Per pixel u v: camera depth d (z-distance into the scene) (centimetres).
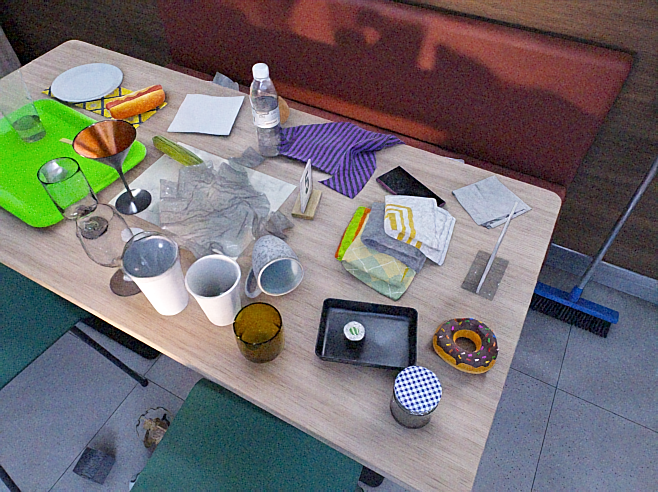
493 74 134.7
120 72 132.9
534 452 139.9
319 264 92.0
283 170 109.3
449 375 77.4
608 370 155.9
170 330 83.1
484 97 140.9
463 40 132.2
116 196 104.3
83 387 153.9
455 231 97.0
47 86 132.2
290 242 95.6
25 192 104.9
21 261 93.1
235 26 167.5
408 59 144.2
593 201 156.2
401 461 69.1
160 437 128.3
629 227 156.4
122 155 89.5
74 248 95.1
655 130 131.8
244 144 115.3
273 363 79.0
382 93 157.2
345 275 90.3
